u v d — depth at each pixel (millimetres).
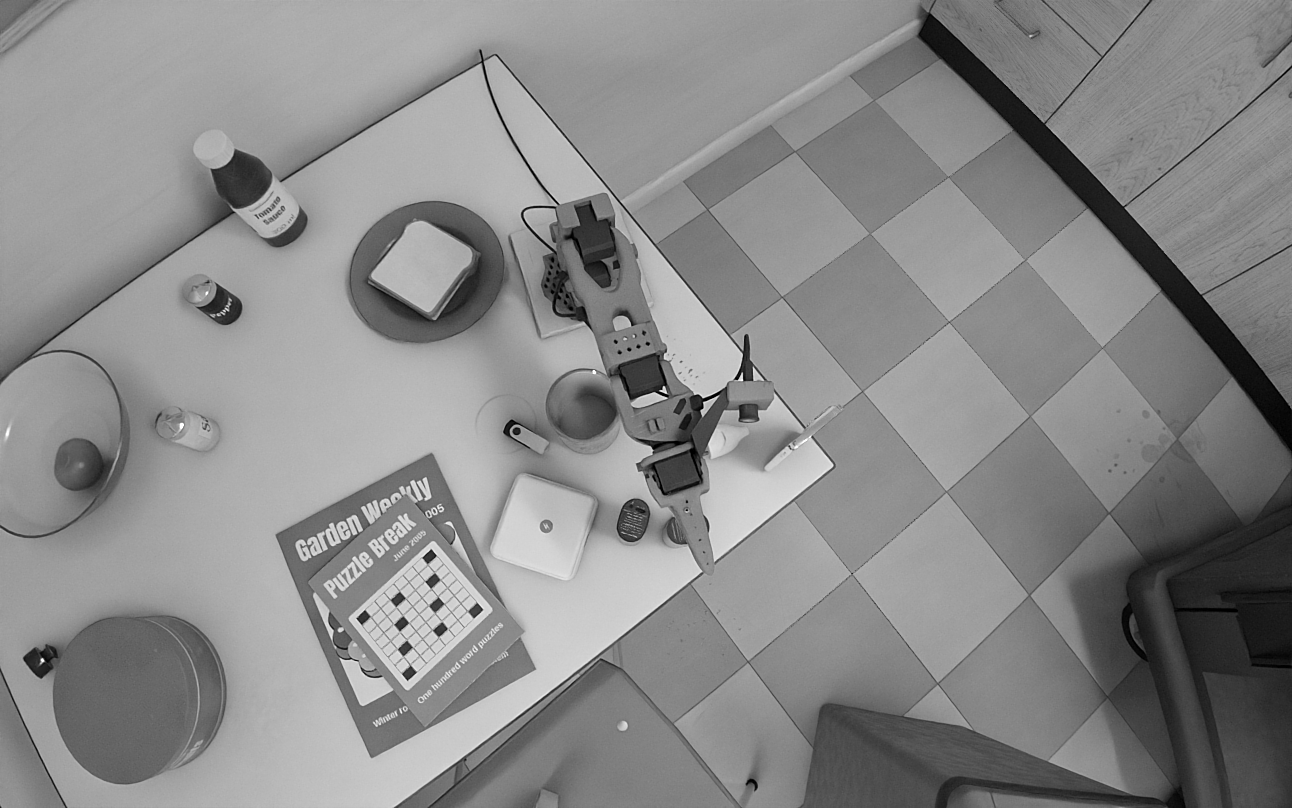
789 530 1501
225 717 689
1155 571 1213
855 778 1104
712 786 940
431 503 759
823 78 1764
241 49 706
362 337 814
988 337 1647
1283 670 933
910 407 1590
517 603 737
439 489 764
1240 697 1037
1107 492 1550
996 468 1557
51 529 690
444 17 861
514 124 905
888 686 1417
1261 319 1432
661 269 853
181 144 751
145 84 658
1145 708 1413
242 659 707
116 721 614
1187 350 1663
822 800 1230
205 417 758
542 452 776
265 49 727
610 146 1401
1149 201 1531
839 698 1407
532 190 878
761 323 1634
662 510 770
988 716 1403
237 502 754
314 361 804
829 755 1258
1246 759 1023
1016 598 1476
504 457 780
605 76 1193
